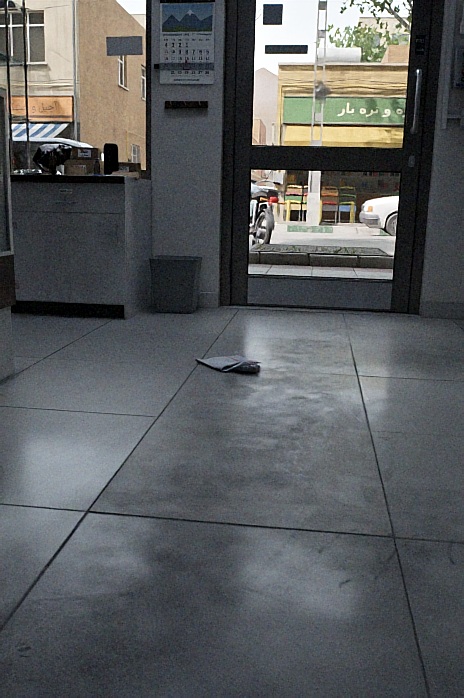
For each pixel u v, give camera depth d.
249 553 1.158
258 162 3.680
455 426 1.857
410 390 2.212
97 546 1.169
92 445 1.645
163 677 0.848
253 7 3.503
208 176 3.657
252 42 3.543
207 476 1.476
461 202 3.516
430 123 3.513
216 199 3.679
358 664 0.880
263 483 1.447
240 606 1.004
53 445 1.638
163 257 3.726
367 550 1.176
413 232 3.657
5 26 3.414
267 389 2.180
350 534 1.236
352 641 0.927
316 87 3.569
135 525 1.249
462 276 3.601
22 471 1.478
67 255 3.324
